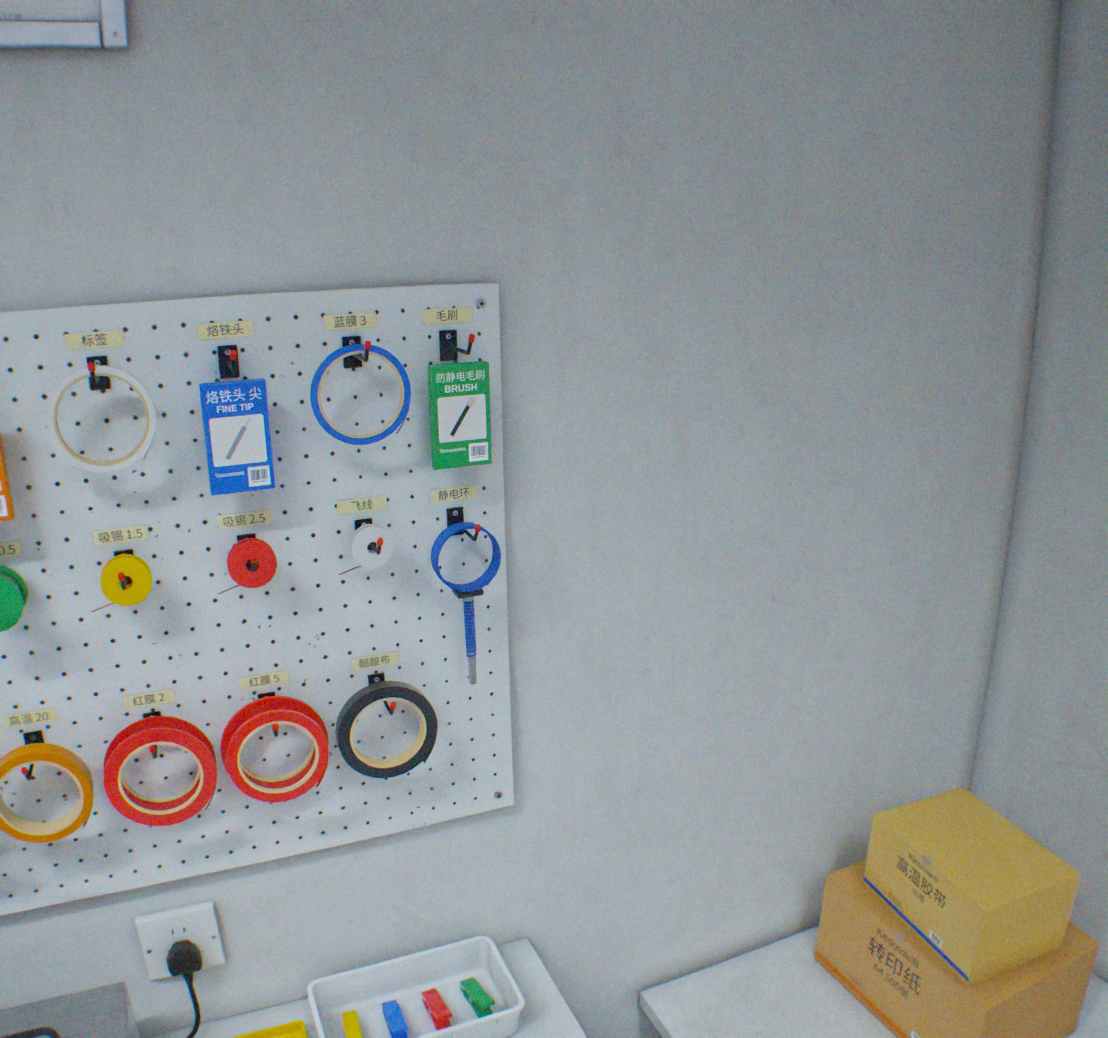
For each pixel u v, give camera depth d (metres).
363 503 0.913
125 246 0.775
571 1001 1.234
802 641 1.219
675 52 0.930
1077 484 1.216
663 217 0.976
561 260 0.943
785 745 1.260
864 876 1.242
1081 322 1.175
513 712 1.066
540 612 1.045
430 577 0.964
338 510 0.904
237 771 0.883
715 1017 1.216
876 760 1.349
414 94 0.839
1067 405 1.215
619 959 1.248
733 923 1.322
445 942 1.118
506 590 1.004
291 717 0.893
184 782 0.912
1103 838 1.227
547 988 1.077
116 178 0.757
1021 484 1.307
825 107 1.019
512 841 1.116
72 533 0.807
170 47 0.745
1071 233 1.168
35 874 0.871
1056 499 1.252
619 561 1.069
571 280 0.954
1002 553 1.343
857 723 1.309
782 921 1.367
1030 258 1.211
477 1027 0.973
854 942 1.227
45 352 0.758
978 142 1.123
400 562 0.946
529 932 1.168
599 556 1.056
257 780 0.919
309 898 1.023
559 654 1.070
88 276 0.769
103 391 0.787
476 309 0.907
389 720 0.989
